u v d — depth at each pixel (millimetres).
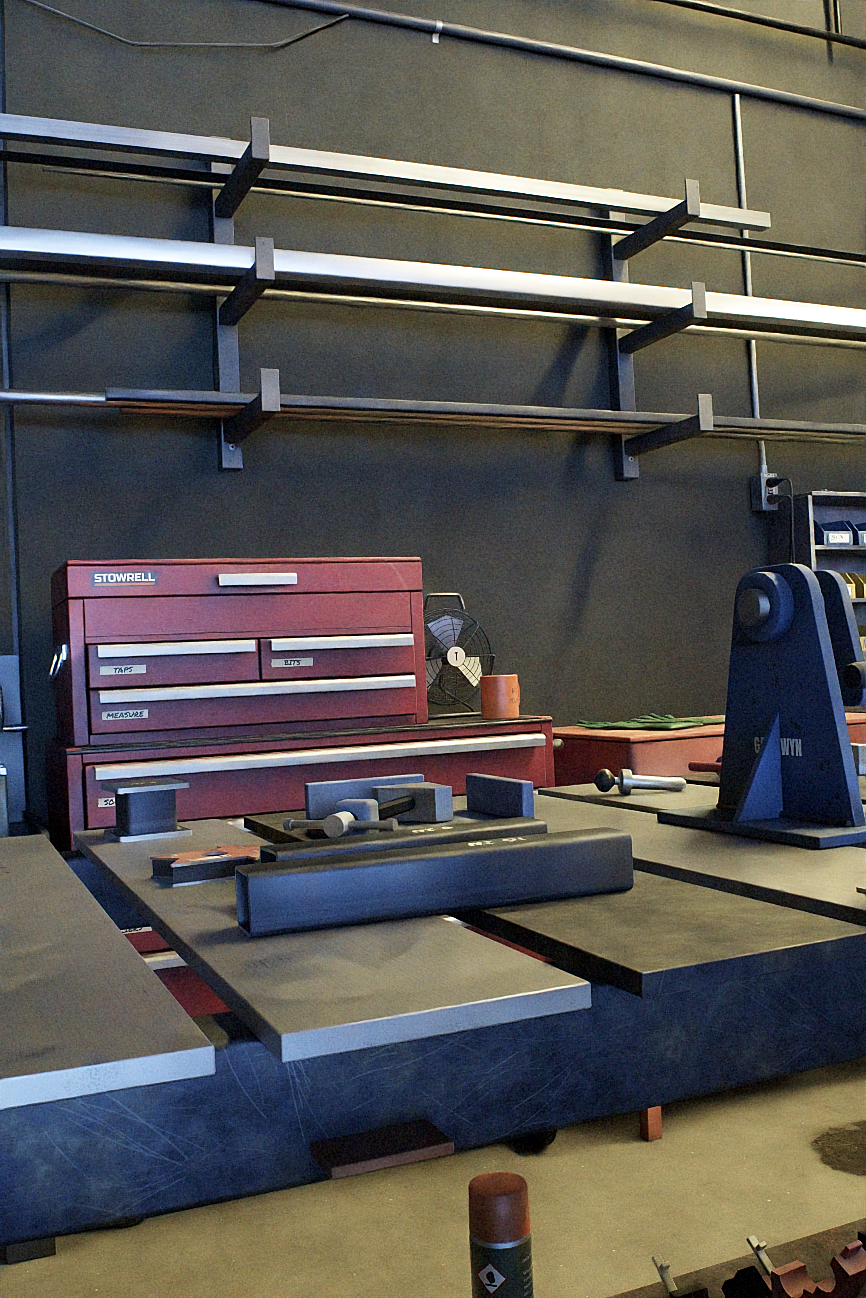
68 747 2269
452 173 2761
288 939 679
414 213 3047
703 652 3362
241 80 2874
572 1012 605
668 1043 628
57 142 2431
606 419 2929
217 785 2318
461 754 2526
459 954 626
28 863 1010
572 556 3203
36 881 916
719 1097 2835
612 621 3247
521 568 3141
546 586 3169
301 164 2615
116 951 666
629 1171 2447
